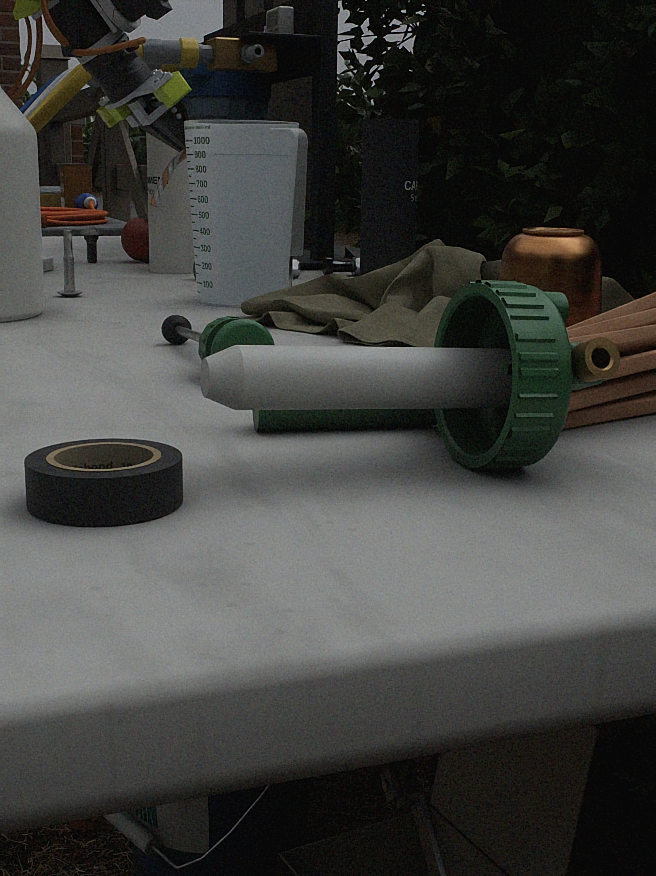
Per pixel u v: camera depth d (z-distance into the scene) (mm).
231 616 326
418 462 500
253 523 411
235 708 293
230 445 525
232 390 444
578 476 481
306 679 299
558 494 454
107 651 302
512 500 445
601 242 1312
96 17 1119
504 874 911
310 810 1540
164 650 303
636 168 1207
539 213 1347
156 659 297
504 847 914
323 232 1423
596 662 332
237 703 293
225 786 299
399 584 353
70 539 391
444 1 1735
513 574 364
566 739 860
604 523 418
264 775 302
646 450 528
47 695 278
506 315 454
